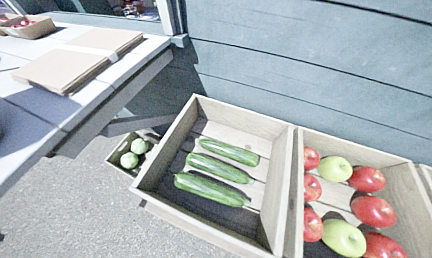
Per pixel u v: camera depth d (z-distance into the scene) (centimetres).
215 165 34.4
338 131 45.1
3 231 81.9
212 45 37.5
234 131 45.3
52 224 86.9
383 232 28.7
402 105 30.2
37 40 35.2
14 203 92.6
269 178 34.2
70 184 102.6
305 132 34.0
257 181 36.4
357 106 35.3
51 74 22.3
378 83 28.9
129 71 26.5
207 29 34.1
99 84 23.4
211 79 48.3
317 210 32.3
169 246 83.8
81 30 38.5
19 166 14.9
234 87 47.4
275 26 28.2
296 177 27.1
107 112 27.6
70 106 20.3
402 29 20.7
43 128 17.8
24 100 21.1
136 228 88.6
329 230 26.6
